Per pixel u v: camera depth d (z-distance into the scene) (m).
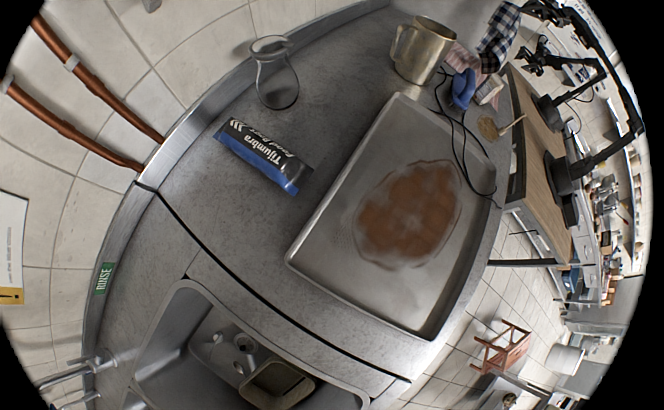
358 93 0.351
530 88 0.420
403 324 0.252
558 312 0.890
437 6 0.381
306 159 0.314
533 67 0.275
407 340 0.247
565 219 0.264
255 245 0.282
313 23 0.341
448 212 0.295
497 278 1.093
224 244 0.281
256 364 0.456
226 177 0.305
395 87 0.360
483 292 1.072
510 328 0.815
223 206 0.294
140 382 0.193
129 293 0.248
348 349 0.246
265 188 0.302
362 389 0.224
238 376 0.439
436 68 0.308
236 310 0.257
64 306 0.109
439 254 0.279
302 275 0.254
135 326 0.231
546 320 0.902
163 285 0.259
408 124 0.334
